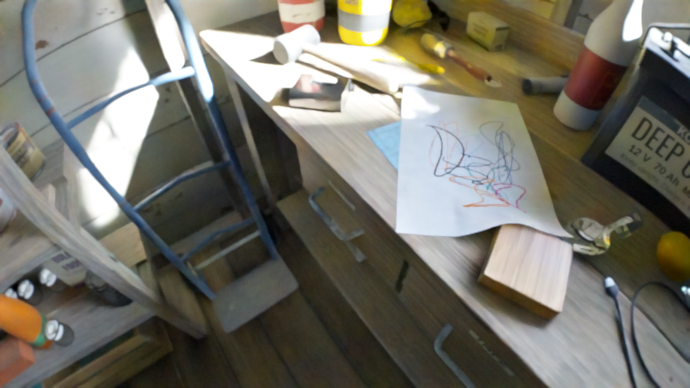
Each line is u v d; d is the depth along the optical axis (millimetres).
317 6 646
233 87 811
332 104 469
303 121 470
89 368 752
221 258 1270
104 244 900
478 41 654
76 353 666
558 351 250
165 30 683
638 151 329
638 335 247
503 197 370
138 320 762
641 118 308
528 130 460
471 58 617
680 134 270
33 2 350
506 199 368
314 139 442
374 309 920
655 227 334
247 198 920
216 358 1007
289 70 576
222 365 992
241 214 1302
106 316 747
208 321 1101
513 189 379
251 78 560
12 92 546
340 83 483
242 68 587
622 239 326
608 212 353
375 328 882
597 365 236
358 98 511
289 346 1044
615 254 313
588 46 381
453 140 438
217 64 917
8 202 474
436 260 317
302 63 594
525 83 521
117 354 811
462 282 300
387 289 962
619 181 371
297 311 1128
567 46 573
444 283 304
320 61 604
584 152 429
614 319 263
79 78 671
